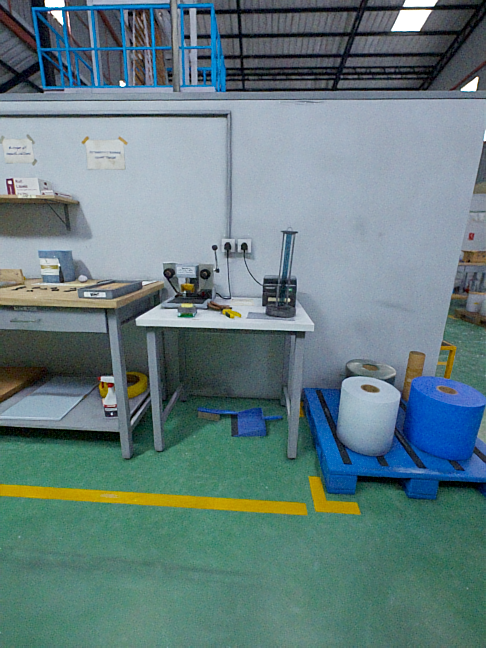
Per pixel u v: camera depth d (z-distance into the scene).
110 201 1.882
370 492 1.371
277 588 0.979
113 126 1.767
